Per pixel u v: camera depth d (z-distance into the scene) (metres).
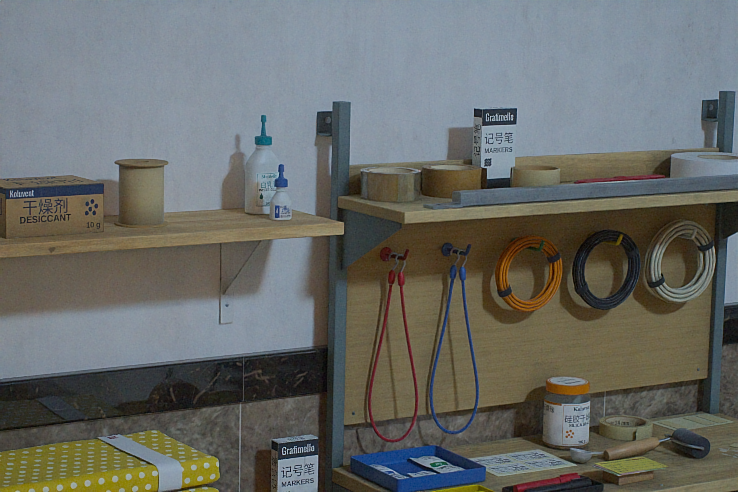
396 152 3.395
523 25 3.501
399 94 3.381
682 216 3.707
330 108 3.310
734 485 3.347
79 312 3.116
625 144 3.668
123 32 3.085
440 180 3.273
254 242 3.269
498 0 3.463
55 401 3.084
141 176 2.982
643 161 3.635
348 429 3.404
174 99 3.150
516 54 3.502
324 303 3.362
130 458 2.964
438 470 3.306
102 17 3.062
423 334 3.424
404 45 3.371
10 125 3.007
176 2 3.126
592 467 3.389
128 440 3.059
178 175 3.174
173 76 3.143
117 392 3.140
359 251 3.240
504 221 3.482
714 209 3.748
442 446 3.519
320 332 3.367
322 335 3.370
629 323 3.676
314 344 3.364
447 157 3.455
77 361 3.127
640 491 3.245
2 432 3.054
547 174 3.280
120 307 3.154
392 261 3.366
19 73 3.002
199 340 3.241
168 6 3.120
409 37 3.374
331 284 3.307
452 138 3.454
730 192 3.459
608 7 3.598
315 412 3.362
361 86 3.337
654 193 3.382
